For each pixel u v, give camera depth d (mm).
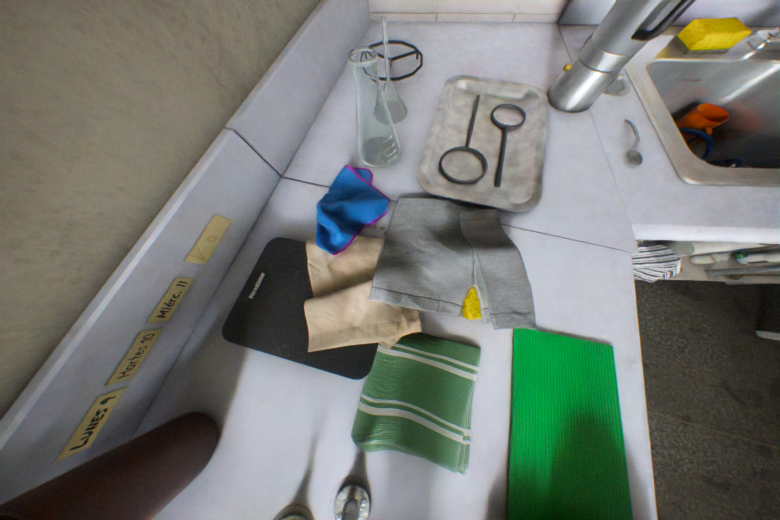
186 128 204
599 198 310
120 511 140
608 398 222
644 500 197
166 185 200
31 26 120
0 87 116
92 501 133
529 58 424
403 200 307
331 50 363
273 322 239
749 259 818
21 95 122
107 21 144
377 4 451
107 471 147
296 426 220
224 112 234
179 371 238
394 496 200
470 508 197
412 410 218
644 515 194
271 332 235
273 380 234
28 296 143
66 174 145
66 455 171
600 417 217
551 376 230
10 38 115
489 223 280
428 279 250
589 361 234
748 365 1002
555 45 438
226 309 261
